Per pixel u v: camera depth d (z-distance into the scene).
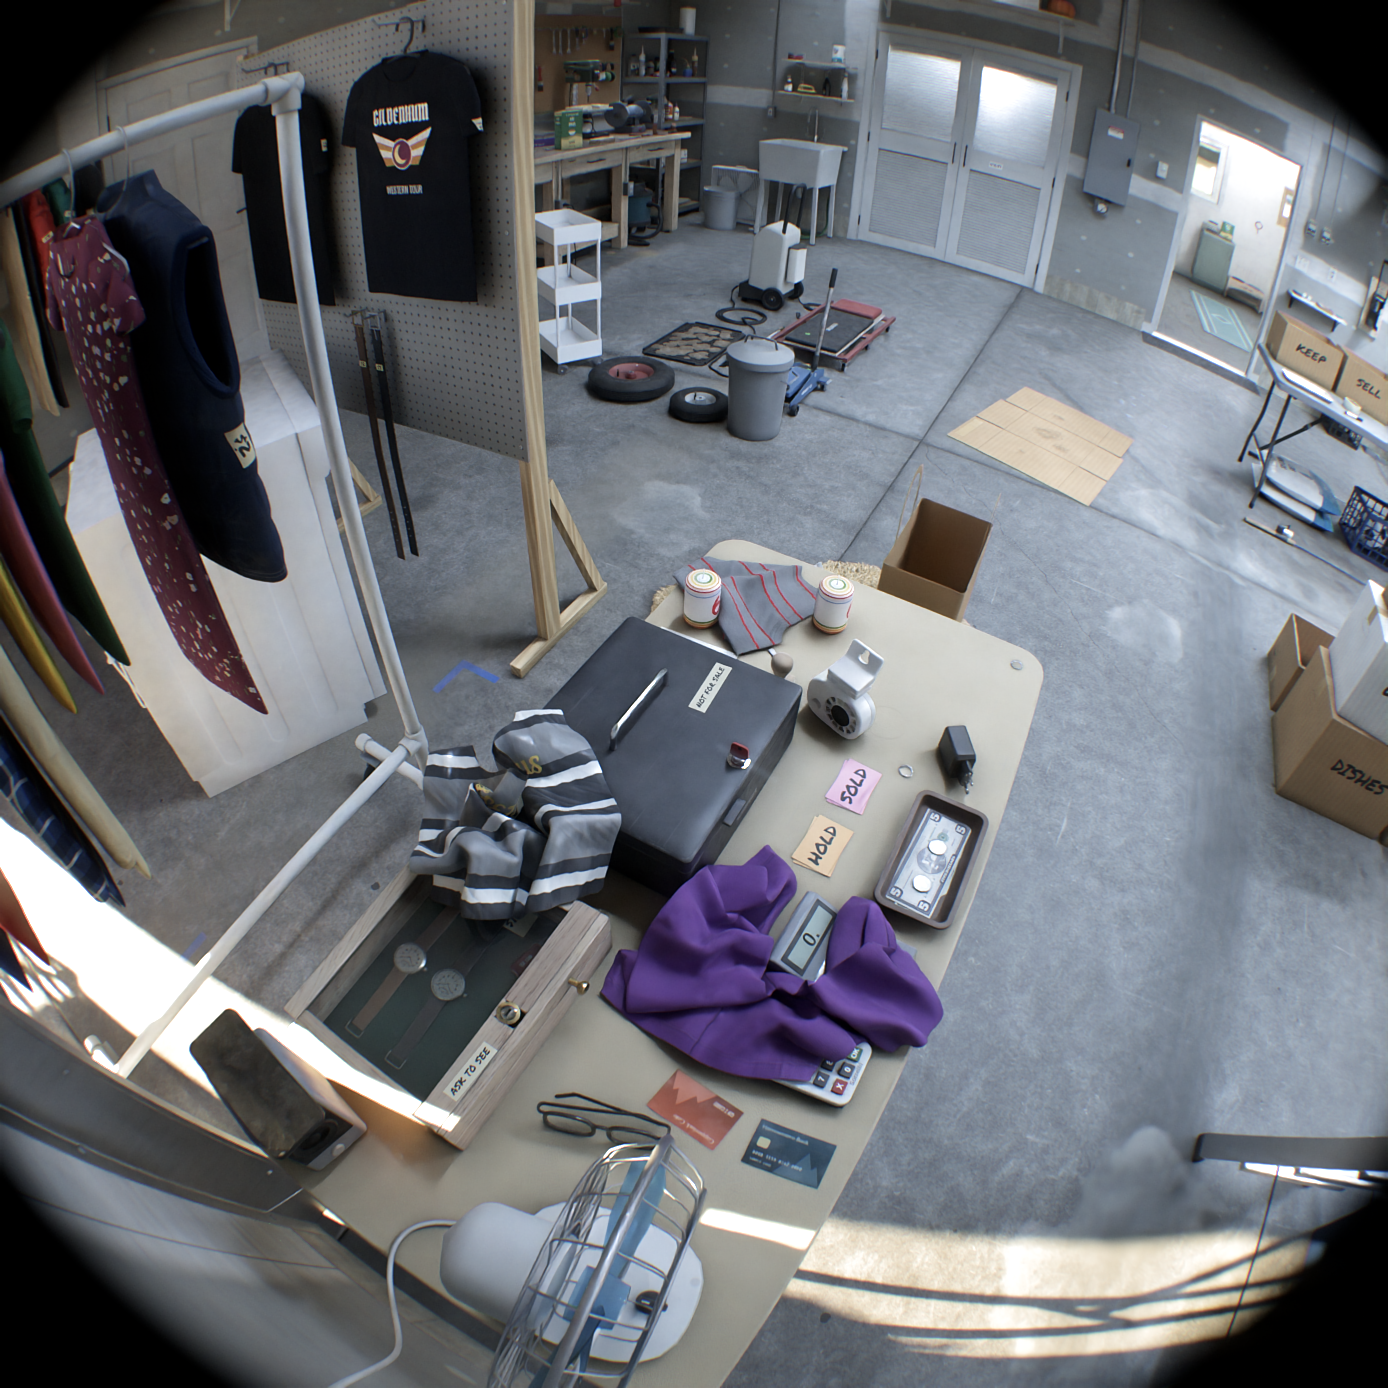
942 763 1.057
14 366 0.449
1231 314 6.503
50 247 0.543
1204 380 4.506
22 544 0.547
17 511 0.530
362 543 1.225
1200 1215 1.083
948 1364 0.935
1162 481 3.239
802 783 1.026
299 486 1.482
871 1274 1.101
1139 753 2.039
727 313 4.233
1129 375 4.251
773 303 4.280
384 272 1.508
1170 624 2.467
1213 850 1.792
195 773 1.705
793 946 0.832
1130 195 4.408
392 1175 0.631
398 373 1.800
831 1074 0.731
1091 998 1.515
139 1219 0.486
